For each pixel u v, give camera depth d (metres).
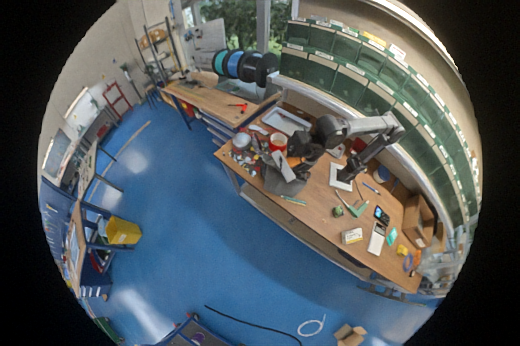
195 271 1.103
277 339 0.675
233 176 1.011
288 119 0.845
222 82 1.114
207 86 1.112
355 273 0.931
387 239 0.462
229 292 1.016
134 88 2.379
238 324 0.803
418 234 0.352
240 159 0.698
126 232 0.941
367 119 0.266
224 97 0.986
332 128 0.262
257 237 1.316
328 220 0.551
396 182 0.607
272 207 1.311
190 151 1.826
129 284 0.802
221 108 0.911
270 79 0.635
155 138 1.994
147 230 1.263
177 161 1.748
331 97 0.542
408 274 0.306
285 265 1.171
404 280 0.295
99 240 0.774
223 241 1.287
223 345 0.519
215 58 0.825
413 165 0.371
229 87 1.051
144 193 1.500
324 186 0.630
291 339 0.659
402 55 0.155
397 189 0.607
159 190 1.533
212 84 1.127
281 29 1.877
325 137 0.277
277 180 0.606
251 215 1.426
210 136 1.954
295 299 0.970
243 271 1.141
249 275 1.121
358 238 0.467
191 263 1.143
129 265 0.964
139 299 0.722
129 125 2.314
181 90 1.125
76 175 1.373
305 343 0.590
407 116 0.304
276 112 0.878
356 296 0.872
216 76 1.232
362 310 0.723
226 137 1.194
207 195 1.524
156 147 1.889
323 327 0.709
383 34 0.167
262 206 1.316
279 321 0.829
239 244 1.278
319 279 1.067
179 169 1.686
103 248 0.585
